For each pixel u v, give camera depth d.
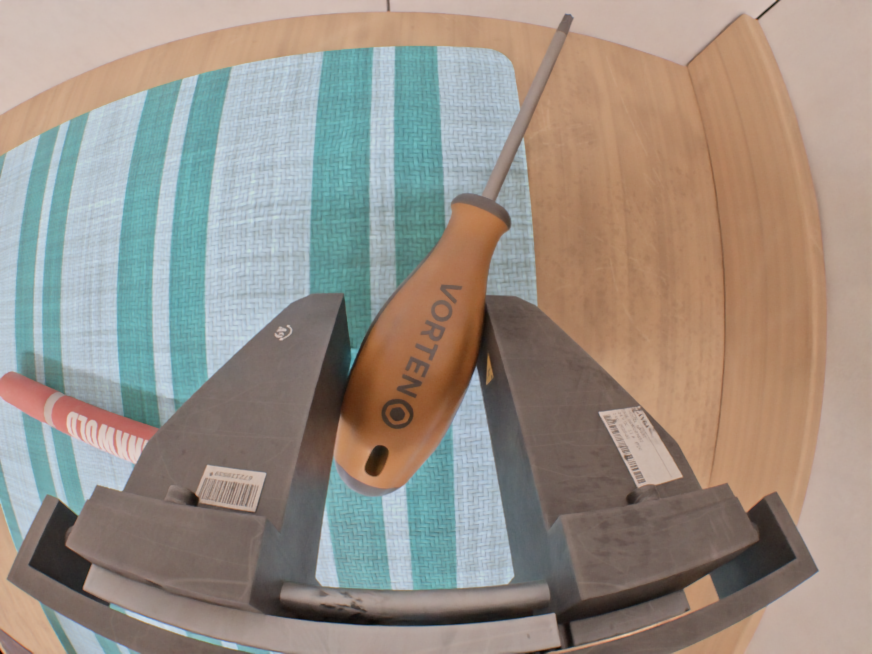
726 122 0.119
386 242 0.123
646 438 0.064
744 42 0.094
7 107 0.108
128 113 0.115
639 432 0.065
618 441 0.064
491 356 0.095
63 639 0.102
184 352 0.117
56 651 0.102
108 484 0.112
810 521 0.080
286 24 0.123
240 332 0.119
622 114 0.133
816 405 0.085
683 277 0.133
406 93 0.124
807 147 0.087
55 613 0.103
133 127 0.115
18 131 0.110
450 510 0.123
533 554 0.054
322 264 0.121
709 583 0.114
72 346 0.112
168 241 0.117
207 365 0.117
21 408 0.094
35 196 0.110
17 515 0.104
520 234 0.126
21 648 0.094
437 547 0.122
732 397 0.126
